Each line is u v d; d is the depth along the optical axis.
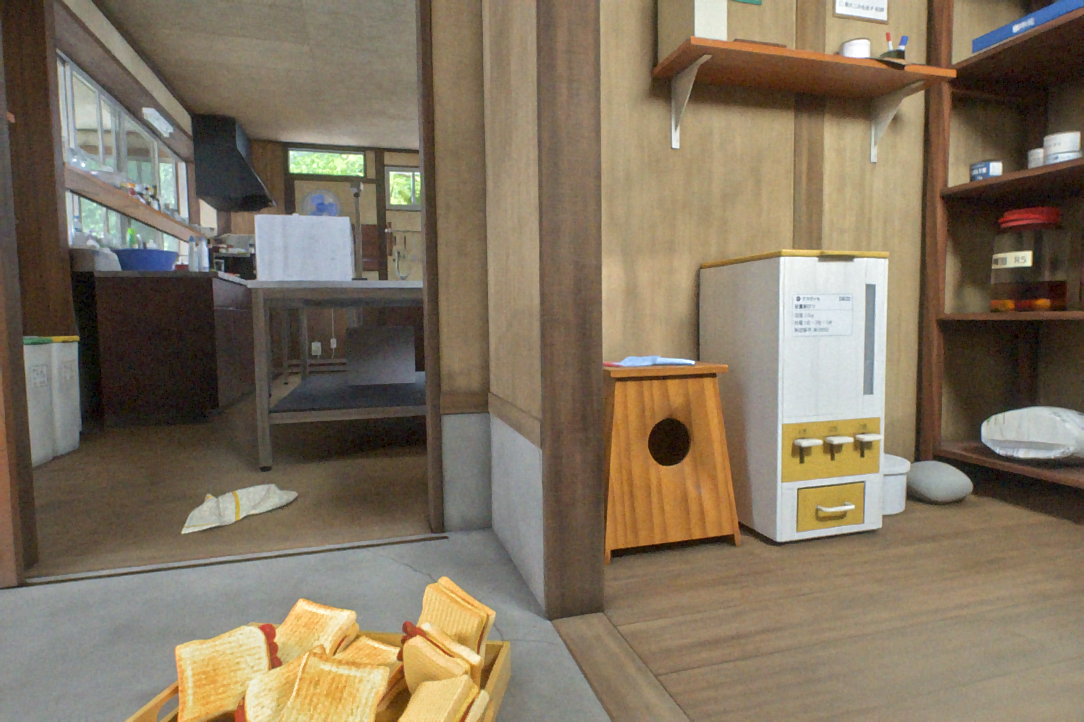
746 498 1.544
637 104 1.653
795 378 1.420
